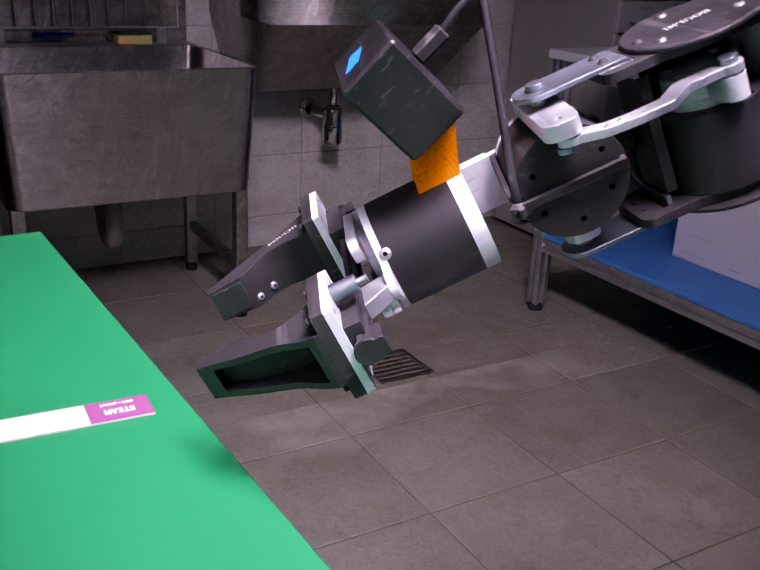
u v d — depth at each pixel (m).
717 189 0.445
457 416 1.983
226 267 2.781
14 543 0.387
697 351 2.366
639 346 2.382
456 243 0.430
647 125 0.442
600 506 1.693
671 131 0.442
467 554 1.540
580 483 1.760
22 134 1.971
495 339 2.376
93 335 0.584
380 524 1.606
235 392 0.423
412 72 0.390
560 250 2.435
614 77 0.418
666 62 0.471
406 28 2.476
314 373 0.408
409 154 0.405
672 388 2.160
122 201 2.144
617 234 0.460
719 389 2.170
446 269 0.437
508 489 1.731
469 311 2.546
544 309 2.588
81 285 0.663
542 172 0.430
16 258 0.709
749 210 2.141
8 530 0.395
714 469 1.833
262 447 1.826
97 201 2.113
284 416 1.946
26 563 0.375
